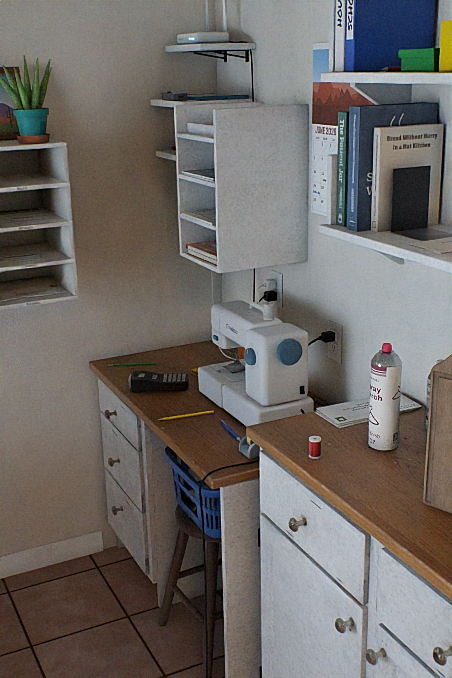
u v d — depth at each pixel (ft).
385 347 5.969
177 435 7.661
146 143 9.240
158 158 9.347
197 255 8.325
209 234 8.683
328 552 5.846
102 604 9.344
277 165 7.818
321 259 8.023
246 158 7.659
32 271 9.038
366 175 6.095
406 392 7.140
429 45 6.115
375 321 7.385
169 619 9.065
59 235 8.469
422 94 6.367
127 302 9.652
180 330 10.052
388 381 5.965
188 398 8.497
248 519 7.104
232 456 7.229
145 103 9.113
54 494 9.906
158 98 9.162
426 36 6.083
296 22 7.767
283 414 7.582
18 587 9.685
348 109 7.220
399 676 5.323
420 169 6.083
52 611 9.245
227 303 8.299
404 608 5.103
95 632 8.887
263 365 7.366
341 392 8.076
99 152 9.036
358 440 6.329
